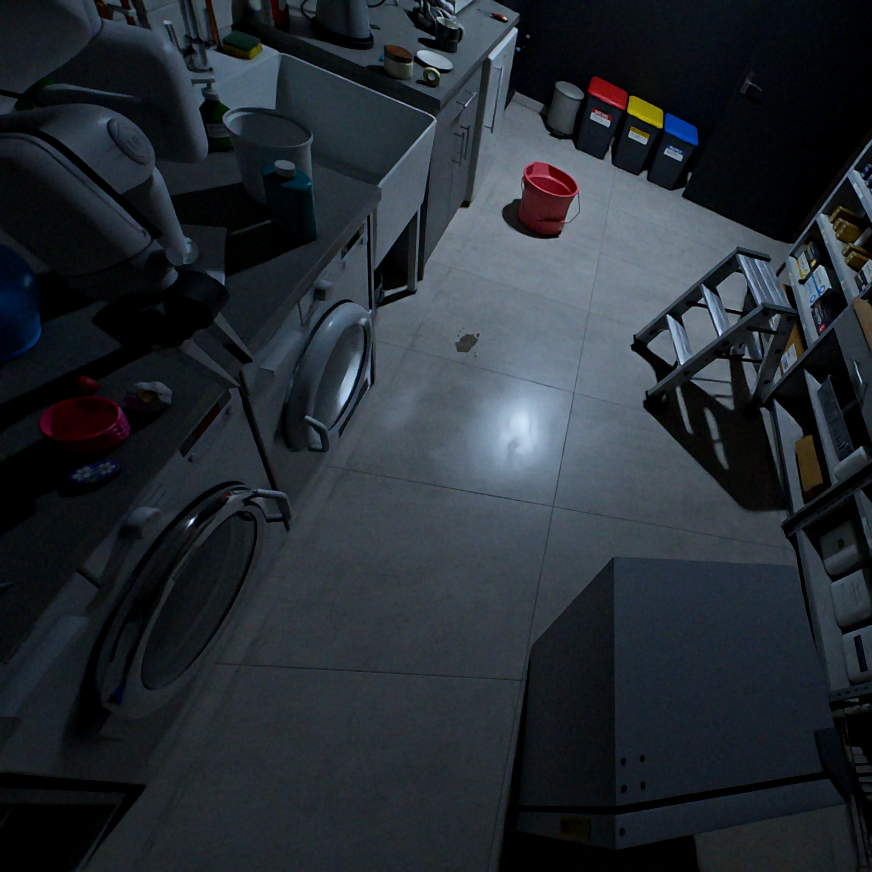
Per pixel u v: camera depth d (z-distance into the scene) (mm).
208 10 1304
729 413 2701
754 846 1518
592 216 3318
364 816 1199
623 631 926
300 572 1436
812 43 3275
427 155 1731
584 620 1104
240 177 1127
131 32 670
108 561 742
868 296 2320
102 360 784
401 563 1565
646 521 2054
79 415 720
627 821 755
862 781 1787
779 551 2266
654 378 2609
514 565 1713
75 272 435
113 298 459
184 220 998
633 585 990
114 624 787
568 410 2229
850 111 3593
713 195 4093
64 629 676
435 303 2269
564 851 1320
